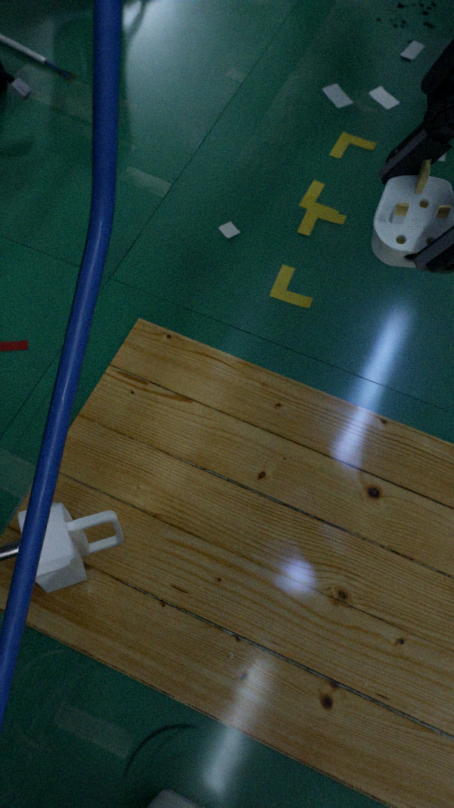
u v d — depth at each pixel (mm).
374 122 692
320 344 558
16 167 643
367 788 403
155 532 474
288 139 675
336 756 411
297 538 476
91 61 723
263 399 529
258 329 562
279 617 449
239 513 483
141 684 427
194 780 403
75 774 402
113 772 404
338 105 702
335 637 444
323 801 400
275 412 523
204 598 453
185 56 733
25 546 227
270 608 452
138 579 458
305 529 479
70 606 447
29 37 739
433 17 784
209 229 613
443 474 504
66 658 433
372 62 739
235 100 700
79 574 435
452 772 409
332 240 613
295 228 618
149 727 416
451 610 456
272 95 706
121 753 408
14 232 604
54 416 225
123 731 414
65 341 225
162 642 439
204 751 411
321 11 781
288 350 554
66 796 397
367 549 474
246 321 566
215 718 418
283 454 506
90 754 408
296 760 409
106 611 447
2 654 229
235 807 397
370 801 401
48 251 595
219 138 672
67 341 224
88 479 491
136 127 676
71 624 442
